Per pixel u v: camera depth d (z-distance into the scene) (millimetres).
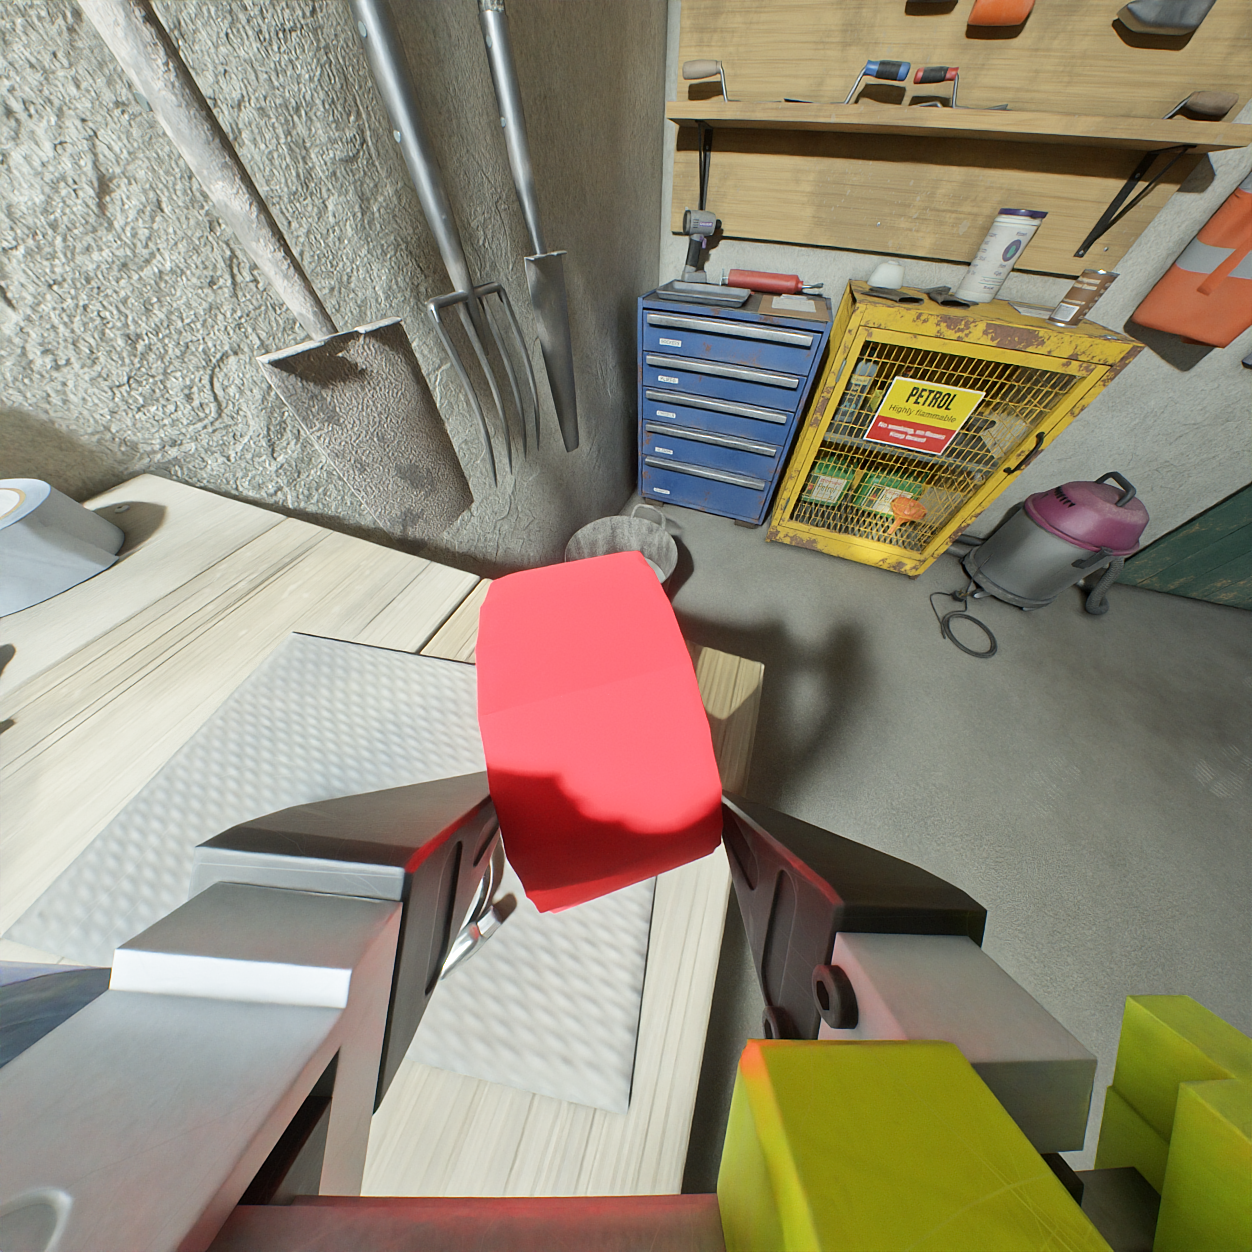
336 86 356
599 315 1014
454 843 51
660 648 81
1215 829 916
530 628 81
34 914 120
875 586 1472
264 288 353
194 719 171
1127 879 840
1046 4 707
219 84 287
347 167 385
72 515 224
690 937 128
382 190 424
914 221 1008
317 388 355
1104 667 1252
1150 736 1085
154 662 190
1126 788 981
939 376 1292
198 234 302
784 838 66
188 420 329
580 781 70
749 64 891
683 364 1155
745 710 187
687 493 1604
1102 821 924
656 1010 116
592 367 1065
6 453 246
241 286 337
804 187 1029
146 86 225
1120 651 1302
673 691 77
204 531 261
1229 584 1399
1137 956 748
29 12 210
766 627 1314
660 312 1085
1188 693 1192
